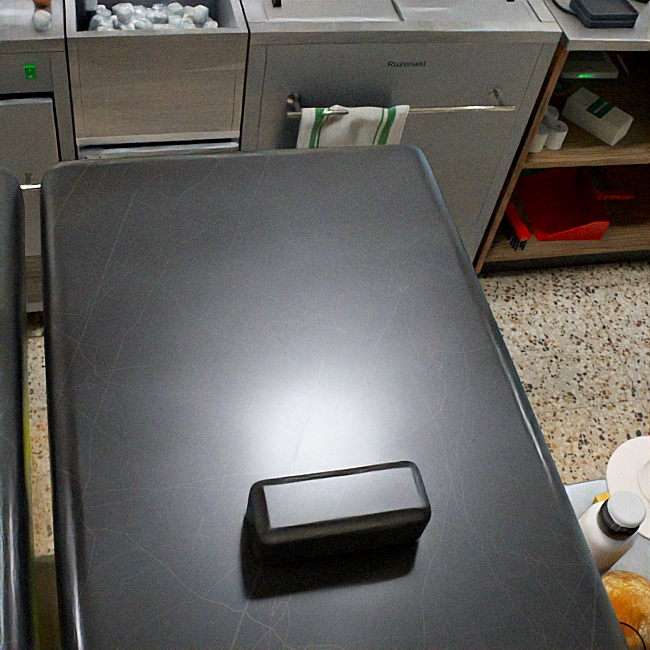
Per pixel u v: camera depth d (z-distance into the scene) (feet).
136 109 5.646
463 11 5.895
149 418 1.057
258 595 0.939
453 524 1.024
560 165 7.177
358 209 1.330
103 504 0.980
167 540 0.964
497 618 0.958
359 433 1.085
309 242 1.274
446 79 6.019
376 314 1.207
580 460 7.199
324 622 0.930
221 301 1.184
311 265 1.246
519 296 8.251
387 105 6.093
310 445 1.065
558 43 6.139
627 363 7.920
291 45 5.520
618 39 6.060
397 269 1.264
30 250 6.435
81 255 1.201
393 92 6.011
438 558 0.994
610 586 3.145
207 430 1.058
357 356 1.158
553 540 1.027
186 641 0.897
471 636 0.941
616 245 8.296
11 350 1.102
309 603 0.941
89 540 0.951
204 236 1.253
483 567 0.994
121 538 0.958
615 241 8.329
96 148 5.803
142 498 0.991
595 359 7.898
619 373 7.834
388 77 5.896
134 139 5.838
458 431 1.106
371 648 0.919
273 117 5.957
